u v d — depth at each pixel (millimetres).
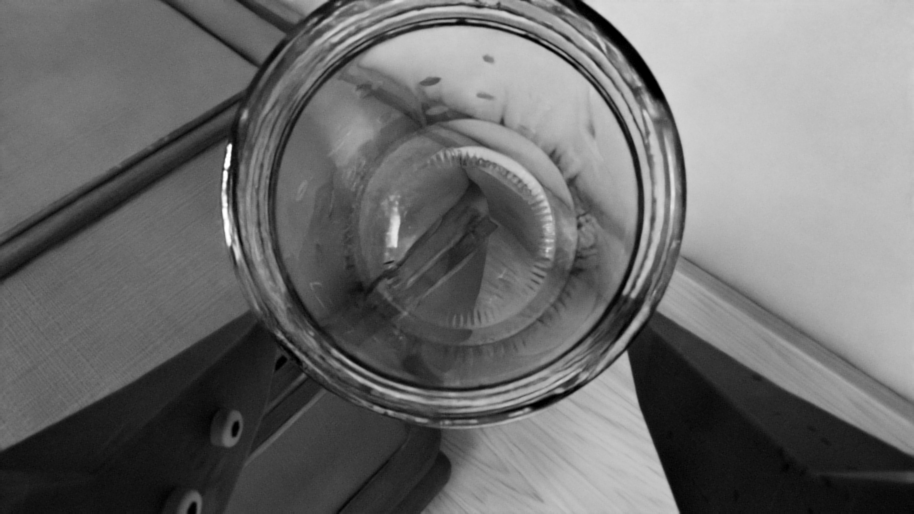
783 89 308
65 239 259
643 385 116
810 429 80
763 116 325
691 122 359
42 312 238
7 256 243
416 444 295
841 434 79
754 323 402
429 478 380
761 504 81
